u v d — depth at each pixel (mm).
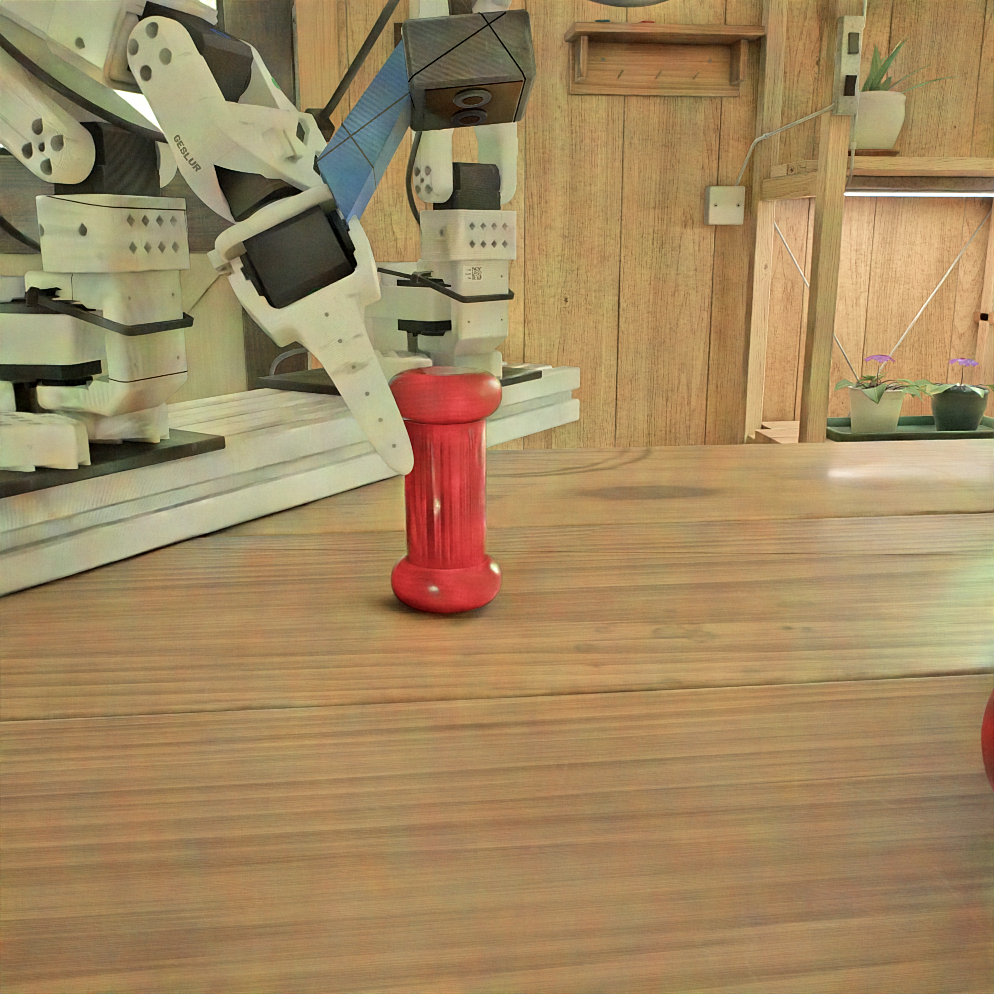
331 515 507
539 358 1976
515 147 598
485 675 320
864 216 1976
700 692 308
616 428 2028
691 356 2008
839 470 604
